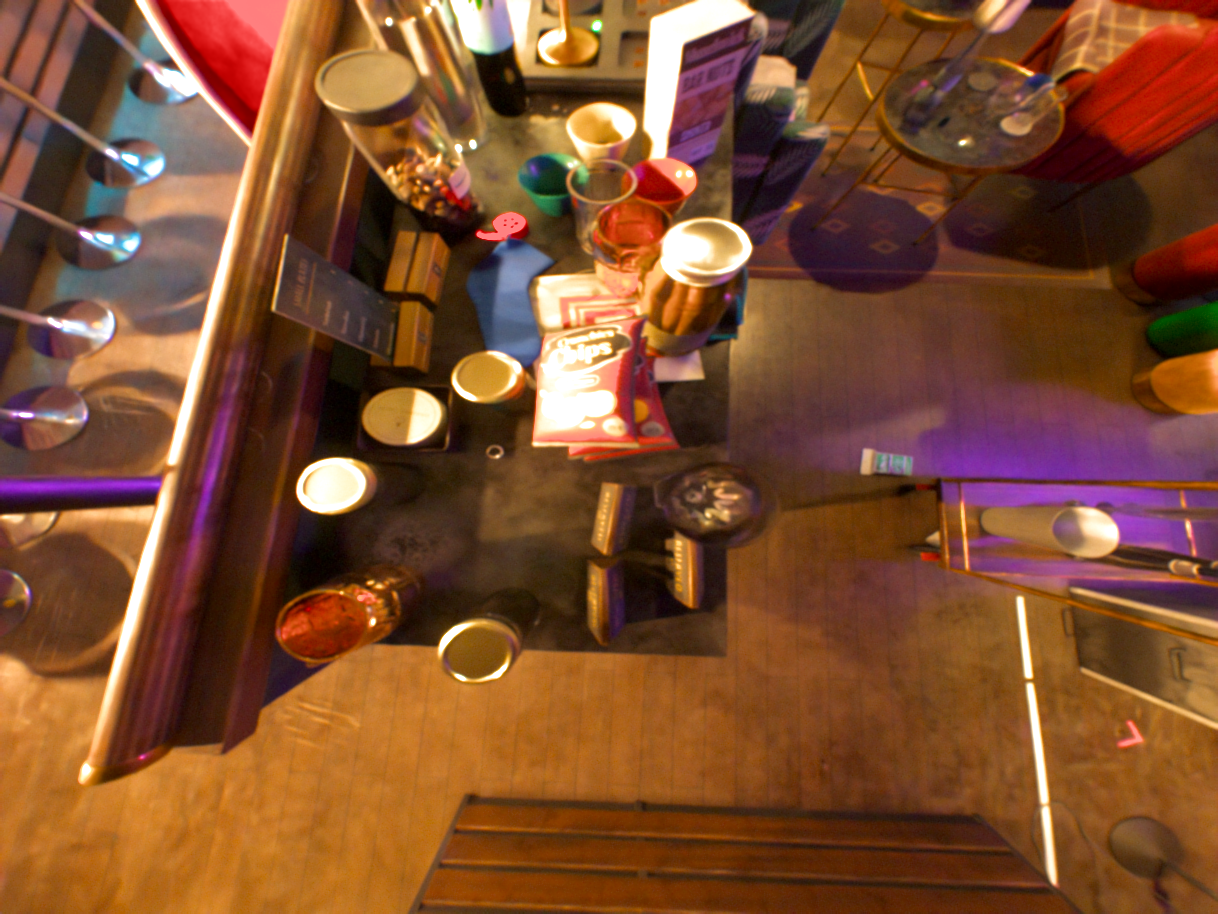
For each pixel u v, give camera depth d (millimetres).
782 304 1397
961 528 1075
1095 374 1349
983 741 1151
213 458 312
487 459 398
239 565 323
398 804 1125
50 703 1173
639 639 368
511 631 289
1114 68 936
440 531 386
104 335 1364
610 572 341
